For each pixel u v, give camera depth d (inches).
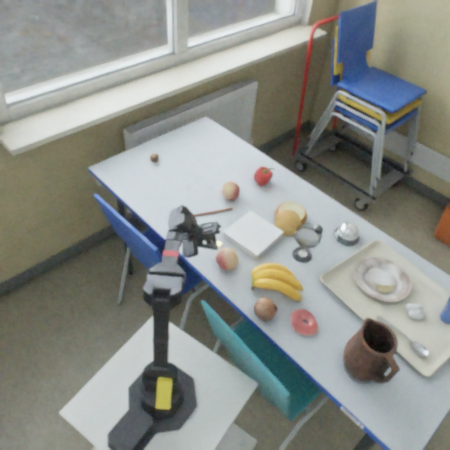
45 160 76.84
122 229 64.75
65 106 74.67
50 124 70.54
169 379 46.74
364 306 56.61
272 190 72.12
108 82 79.40
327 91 126.94
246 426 72.72
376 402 47.71
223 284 57.76
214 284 57.67
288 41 100.58
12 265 85.65
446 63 98.77
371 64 112.61
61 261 94.49
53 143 75.96
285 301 56.46
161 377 46.84
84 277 92.26
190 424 48.85
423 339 53.66
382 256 63.08
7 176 73.36
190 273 72.40
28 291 88.88
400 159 119.41
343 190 118.40
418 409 47.46
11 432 69.73
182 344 55.79
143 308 87.75
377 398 48.04
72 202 87.12
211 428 48.69
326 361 50.81
